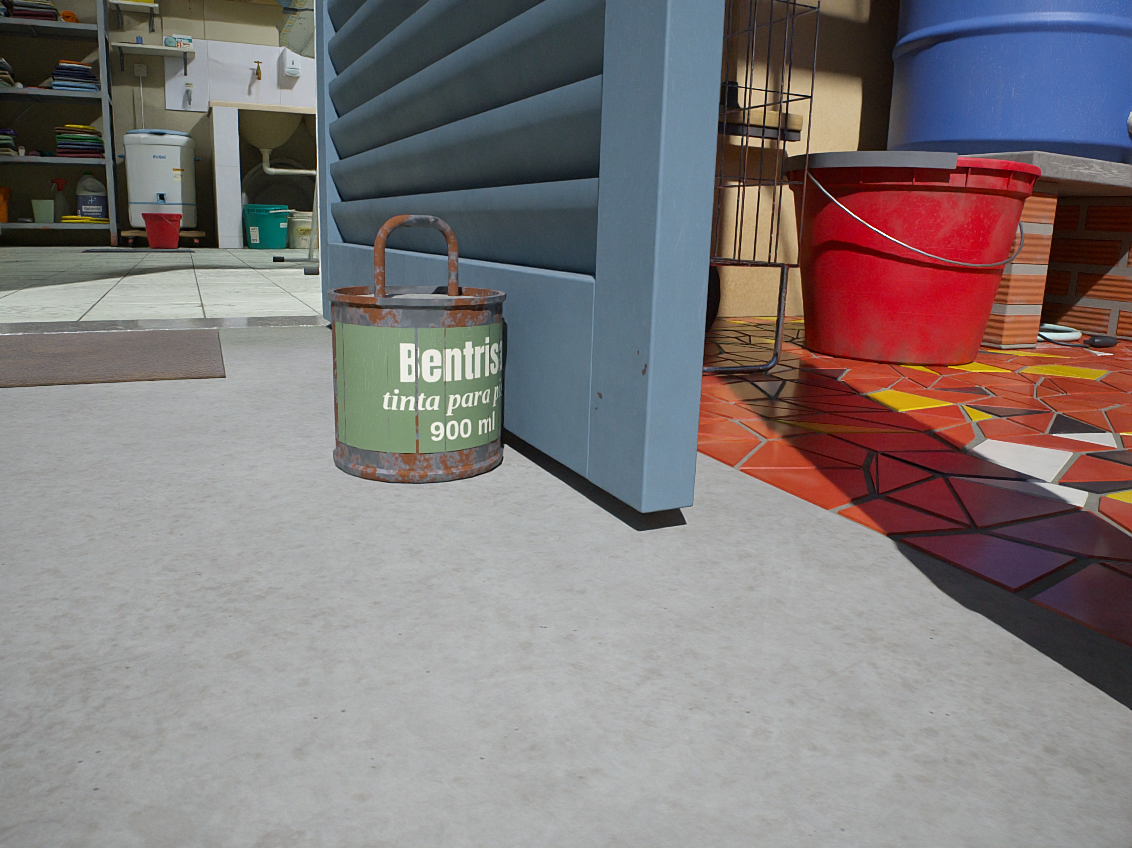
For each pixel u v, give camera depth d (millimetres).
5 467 528
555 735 269
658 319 415
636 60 409
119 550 403
